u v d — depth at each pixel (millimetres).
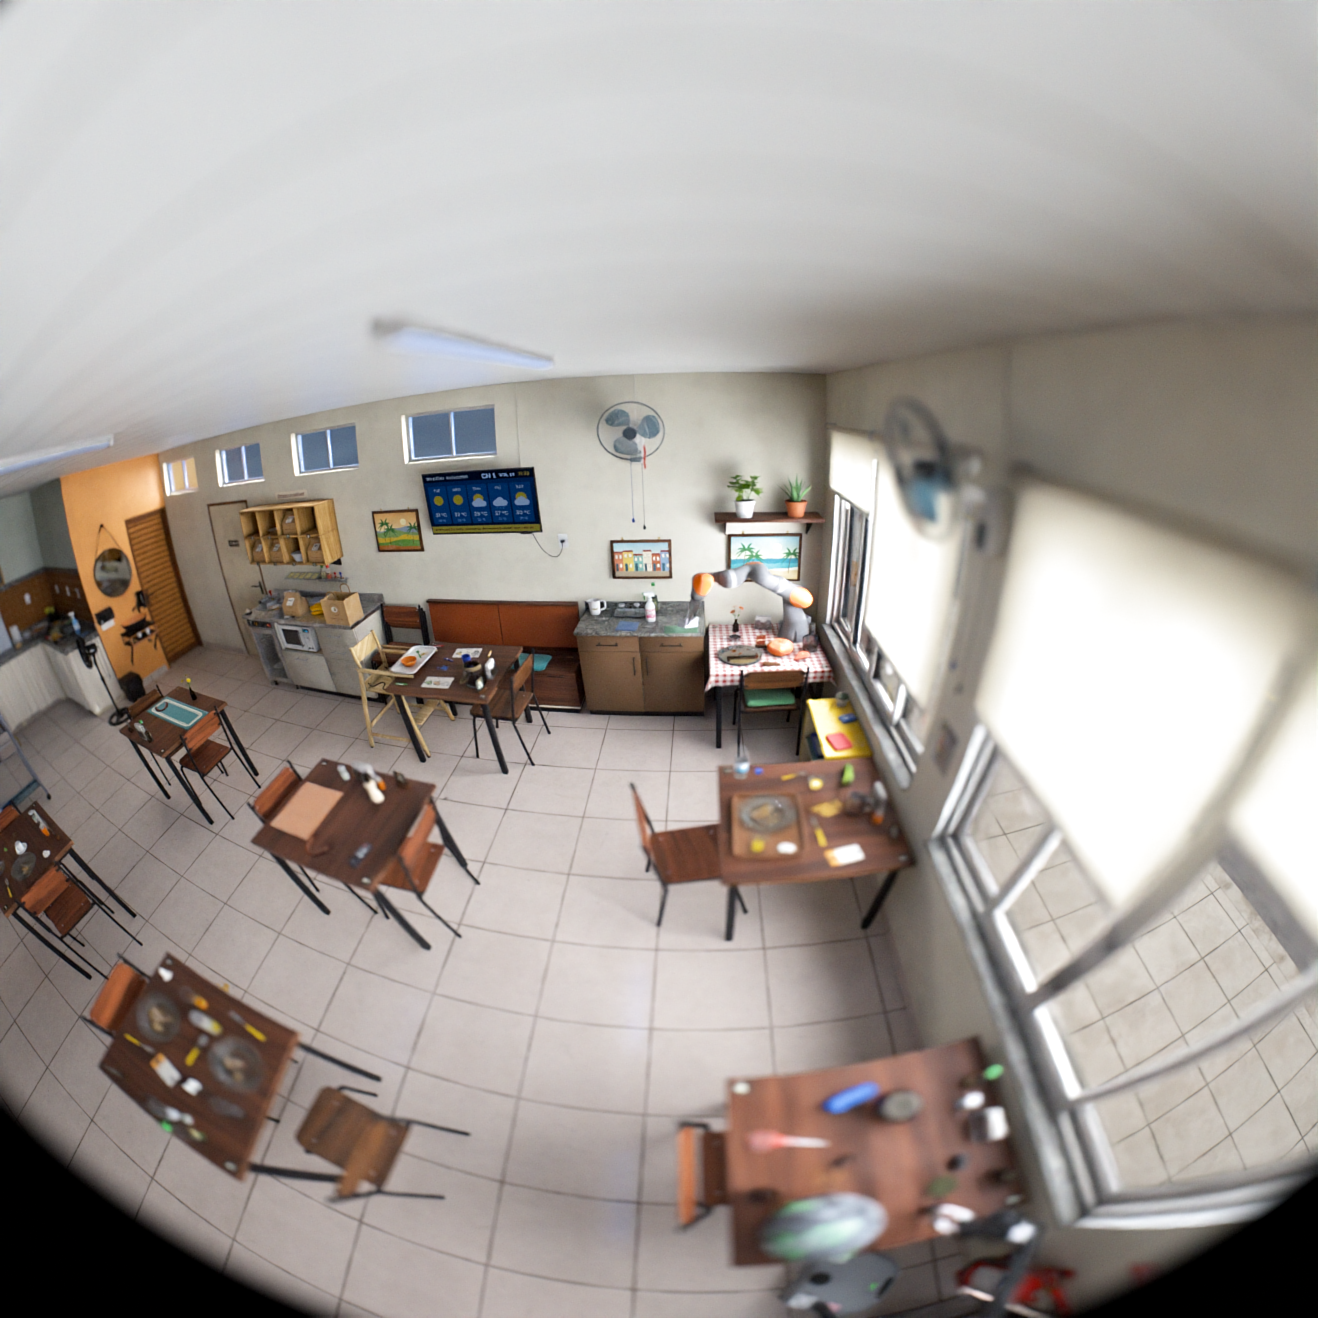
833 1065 1077
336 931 1557
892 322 1182
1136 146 162
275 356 920
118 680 2810
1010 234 432
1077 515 968
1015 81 150
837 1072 734
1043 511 1112
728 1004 1498
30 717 1706
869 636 2806
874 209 442
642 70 198
